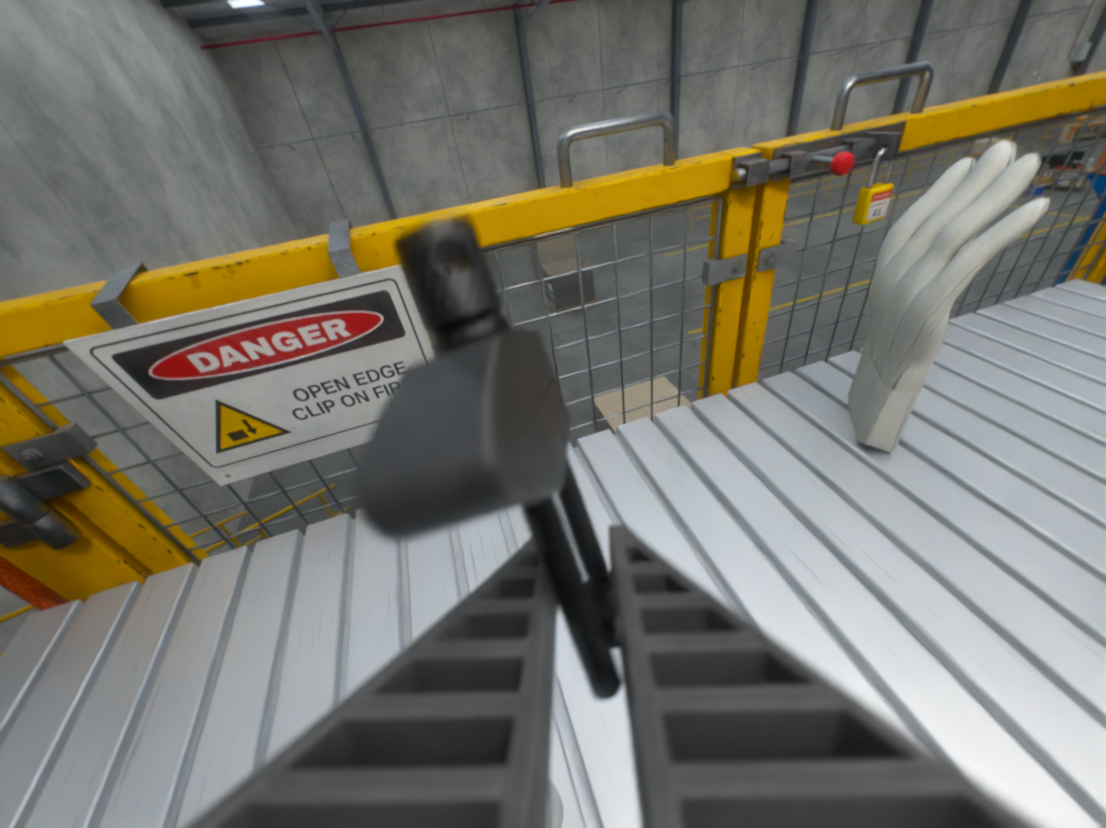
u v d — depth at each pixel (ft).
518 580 0.273
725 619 0.227
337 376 1.671
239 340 1.462
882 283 1.325
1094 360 1.673
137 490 1.819
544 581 0.266
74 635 1.289
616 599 0.269
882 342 1.352
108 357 1.364
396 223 1.536
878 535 1.219
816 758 0.181
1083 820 0.755
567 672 1.043
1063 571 1.082
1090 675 0.912
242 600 1.311
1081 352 1.741
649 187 1.694
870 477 1.377
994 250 1.024
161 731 1.053
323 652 1.155
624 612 0.234
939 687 0.929
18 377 1.478
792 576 1.162
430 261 0.199
